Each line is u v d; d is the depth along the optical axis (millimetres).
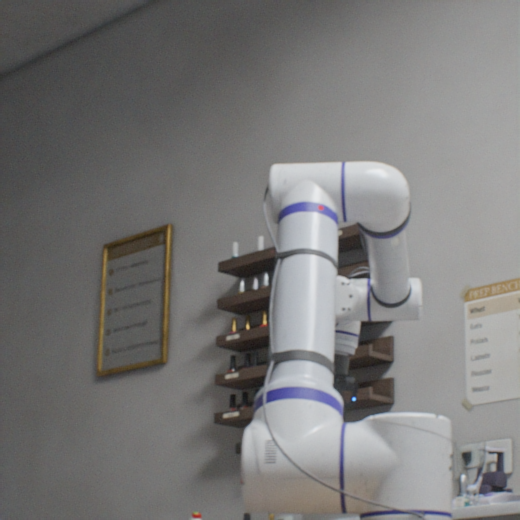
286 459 2286
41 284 4762
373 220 2681
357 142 3824
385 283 3015
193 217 4256
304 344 2439
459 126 3570
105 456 4302
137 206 4470
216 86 4321
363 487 2267
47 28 4881
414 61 3737
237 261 3917
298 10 4125
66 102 4909
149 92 4565
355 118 3850
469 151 3527
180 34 4517
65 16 4789
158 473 4106
